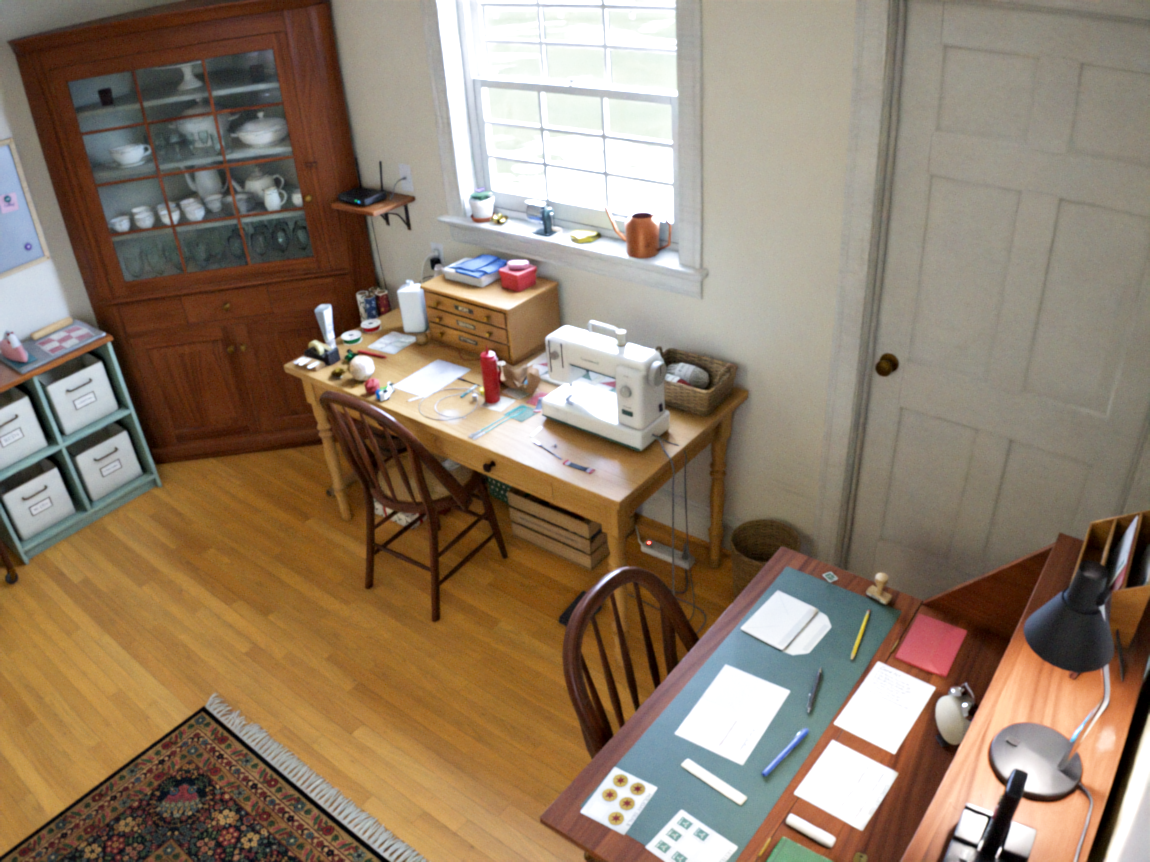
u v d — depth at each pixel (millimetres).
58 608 3363
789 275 2732
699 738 1812
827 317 2718
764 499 3234
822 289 2682
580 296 3327
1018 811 1257
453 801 2573
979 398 2609
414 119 3422
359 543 3639
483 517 3344
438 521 3648
